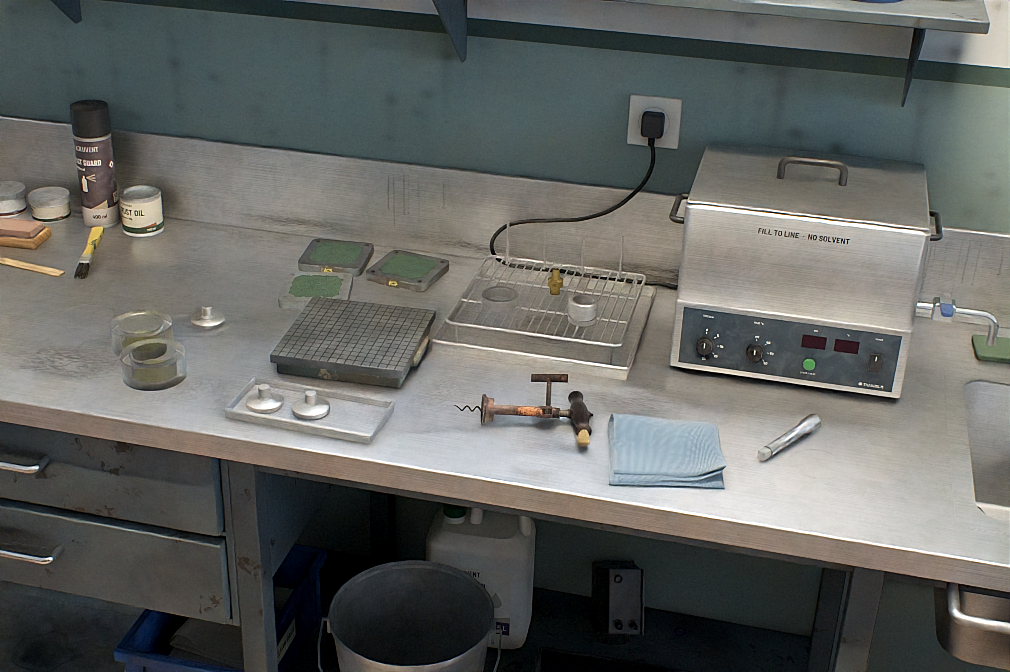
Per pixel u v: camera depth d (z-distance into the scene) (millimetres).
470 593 2264
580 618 2556
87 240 2384
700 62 2126
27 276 2246
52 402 1888
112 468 1919
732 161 2040
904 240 1837
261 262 2323
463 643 2307
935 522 1692
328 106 2319
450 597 2298
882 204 1901
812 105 2113
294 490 2172
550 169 2270
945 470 1799
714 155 2061
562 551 2622
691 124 2175
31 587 2554
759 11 1842
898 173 2015
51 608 2532
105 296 2189
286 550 2175
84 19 2360
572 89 2198
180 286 2230
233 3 2277
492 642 2175
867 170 2022
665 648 2487
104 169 2384
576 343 2085
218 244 2385
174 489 1908
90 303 2165
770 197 1912
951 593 1653
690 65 2132
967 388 2020
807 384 1970
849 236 1853
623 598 2421
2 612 2518
